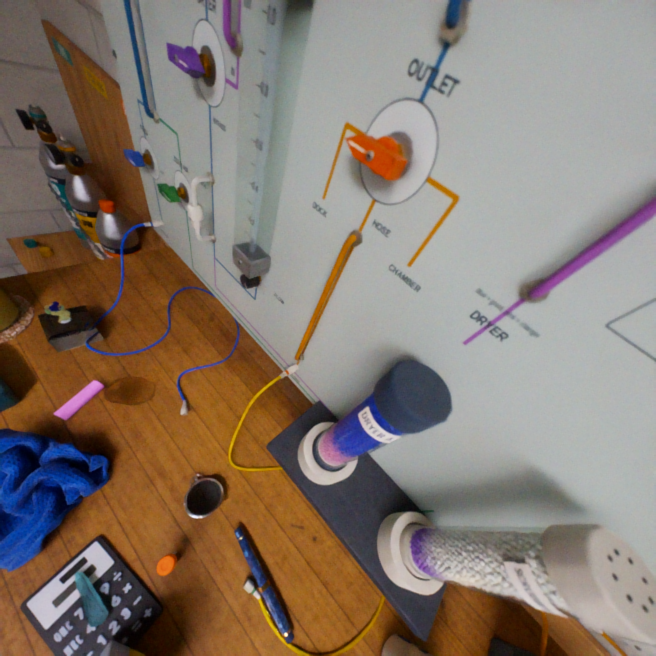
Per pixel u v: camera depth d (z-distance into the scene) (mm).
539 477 191
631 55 91
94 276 528
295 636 316
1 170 797
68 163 635
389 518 293
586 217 116
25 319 432
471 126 128
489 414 195
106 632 271
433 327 193
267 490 399
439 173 146
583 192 113
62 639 260
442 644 355
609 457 154
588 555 131
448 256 163
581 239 120
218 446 413
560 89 105
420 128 143
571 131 108
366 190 180
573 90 103
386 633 344
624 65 93
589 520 180
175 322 524
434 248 167
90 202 695
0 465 292
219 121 247
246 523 366
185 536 338
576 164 111
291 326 329
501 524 239
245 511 374
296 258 262
